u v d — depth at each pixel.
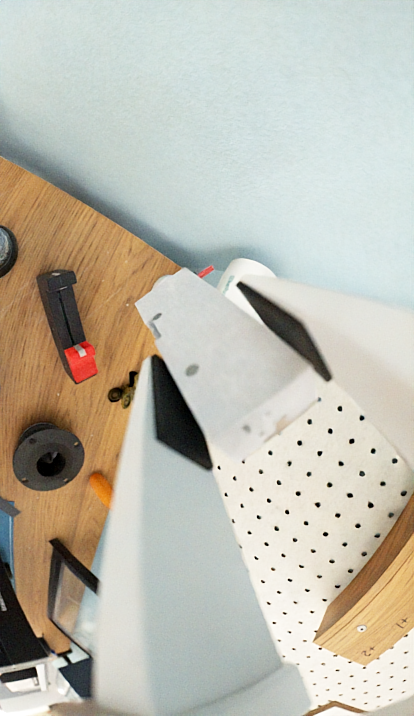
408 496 0.169
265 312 0.053
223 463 0.299
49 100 0.098
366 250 0.176
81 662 0.276
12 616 0.133
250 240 0.260
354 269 0.215
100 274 0.272
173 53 0.062
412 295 0.194
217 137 0.125
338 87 0.058
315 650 0.148
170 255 0.421
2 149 0.164
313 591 0.188
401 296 0.209
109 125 0.130
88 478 0.346
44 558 0.306
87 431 0.324
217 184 0.180
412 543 0.113
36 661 0.092
